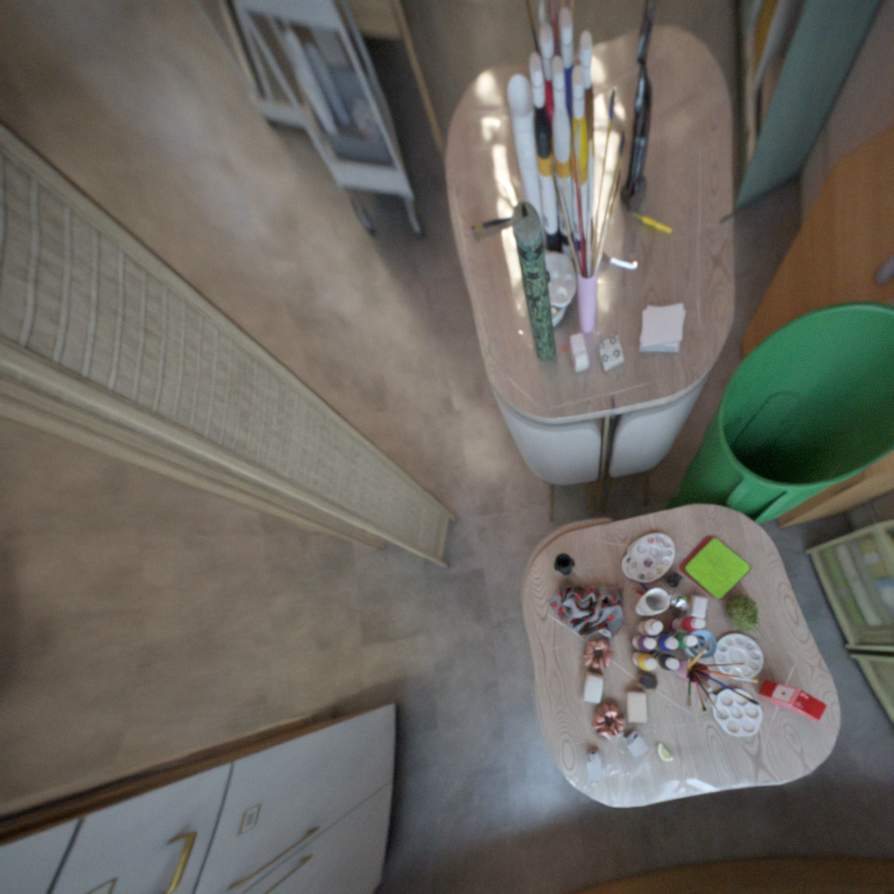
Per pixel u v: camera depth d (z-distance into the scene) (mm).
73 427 903
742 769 669
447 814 1335
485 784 1351
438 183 1877
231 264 1780
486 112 944
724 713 687
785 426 1064
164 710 1434
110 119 1841
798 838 1321
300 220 1826
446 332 1772
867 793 1354
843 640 1462
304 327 1750
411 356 1747
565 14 755
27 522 1562
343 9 1691
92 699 1446
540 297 748
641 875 1288
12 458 1604
